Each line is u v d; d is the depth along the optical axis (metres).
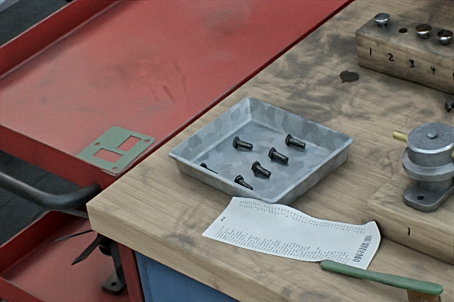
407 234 1.572
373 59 1.913
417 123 1.796
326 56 1.981
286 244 1.628
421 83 1.868
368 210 1.602
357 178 1.716
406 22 1.908
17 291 2.284
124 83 2.200
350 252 1.593
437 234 1.536
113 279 2.315
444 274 1.534
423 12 2.040
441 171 1.538
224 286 1.628
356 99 1.870
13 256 2.407
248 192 1.678
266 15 2.309
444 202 1.568
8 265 2.403
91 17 2.410
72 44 2.342
